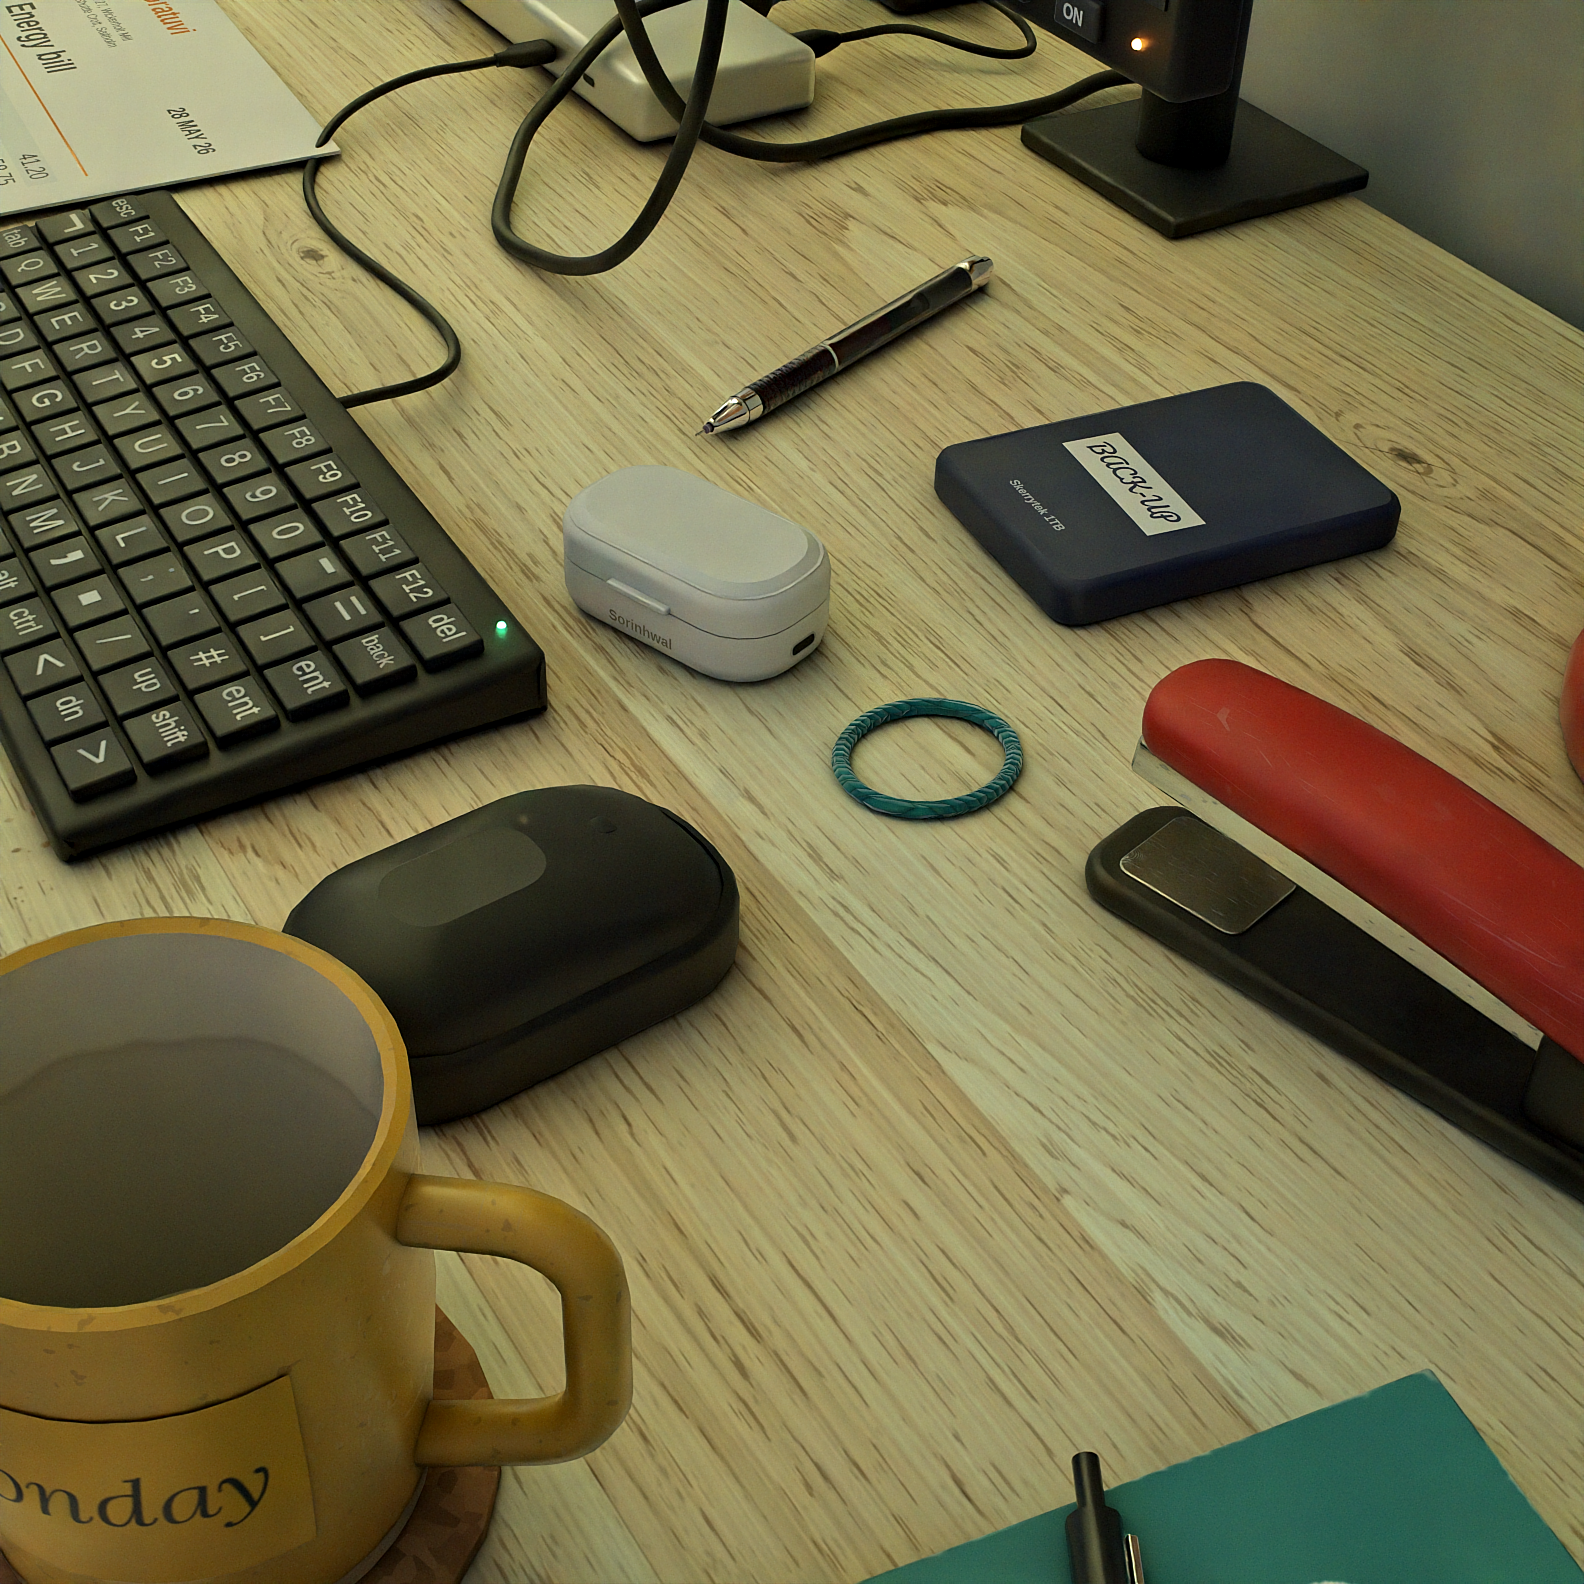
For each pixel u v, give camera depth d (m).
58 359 0.663
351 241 0.763
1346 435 0.687
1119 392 0.702
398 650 0.554
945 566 0.626
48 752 0.537
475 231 0.772
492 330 0.719
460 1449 0.376
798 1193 0.455
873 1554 0.394
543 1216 0.340
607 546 0.580
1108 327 0.733
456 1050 0.456
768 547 0.577
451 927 0.458
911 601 0.613
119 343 0.668
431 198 0.790
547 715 0.570
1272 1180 0.462
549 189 0.798
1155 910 0.511
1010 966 0.507
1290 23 0.881
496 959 0.457
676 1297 0.435
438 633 0.559
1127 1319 0.434
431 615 0.564
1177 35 0.431
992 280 0.756
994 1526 0.399
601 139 0.831
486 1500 0.395
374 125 0.835
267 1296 0.318
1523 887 0.452
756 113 0.839
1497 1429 0.417
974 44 0.884
